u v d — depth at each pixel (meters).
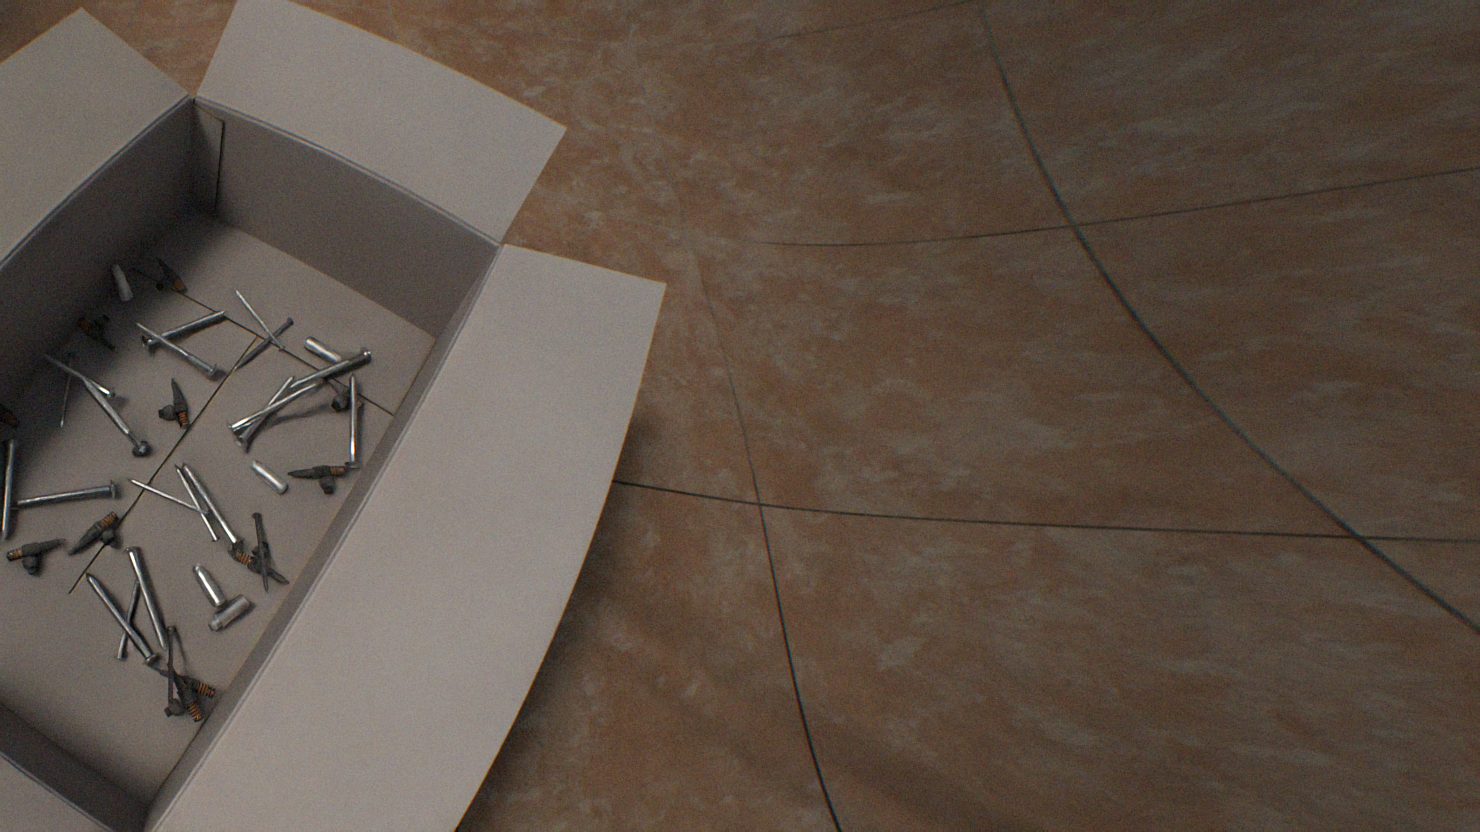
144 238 0.579
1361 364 0.592
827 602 0.517
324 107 0.438
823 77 0.738
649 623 0.509
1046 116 0.700
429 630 0.316
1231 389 0.587
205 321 0.569
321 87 0.430
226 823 0.304
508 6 0.785
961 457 0.566
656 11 0.785
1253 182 0.658
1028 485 0.557
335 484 0.537
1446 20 0.703
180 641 0.499
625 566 0.524
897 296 0.630
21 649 0.491
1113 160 0.676
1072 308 0.620
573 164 0.680
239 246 0.603
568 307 0.379
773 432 0.573
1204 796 0.478
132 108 0.449
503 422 0.357
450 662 0.303
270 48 0.428
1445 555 0.539
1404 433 0.572
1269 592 0.528
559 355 0.364
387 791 0.284
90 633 0.496
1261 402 0.582
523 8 0.784
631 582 0.520
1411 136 0.665
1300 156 0.665
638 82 0.739
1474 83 0.679
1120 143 0.682
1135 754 0.485
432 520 0.345
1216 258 0.632
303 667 0.331
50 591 0.504
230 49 0.441
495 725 0.279
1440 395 0.582
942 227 0.658
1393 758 0.492
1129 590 0.526
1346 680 0.508
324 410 0.556
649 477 0.551
